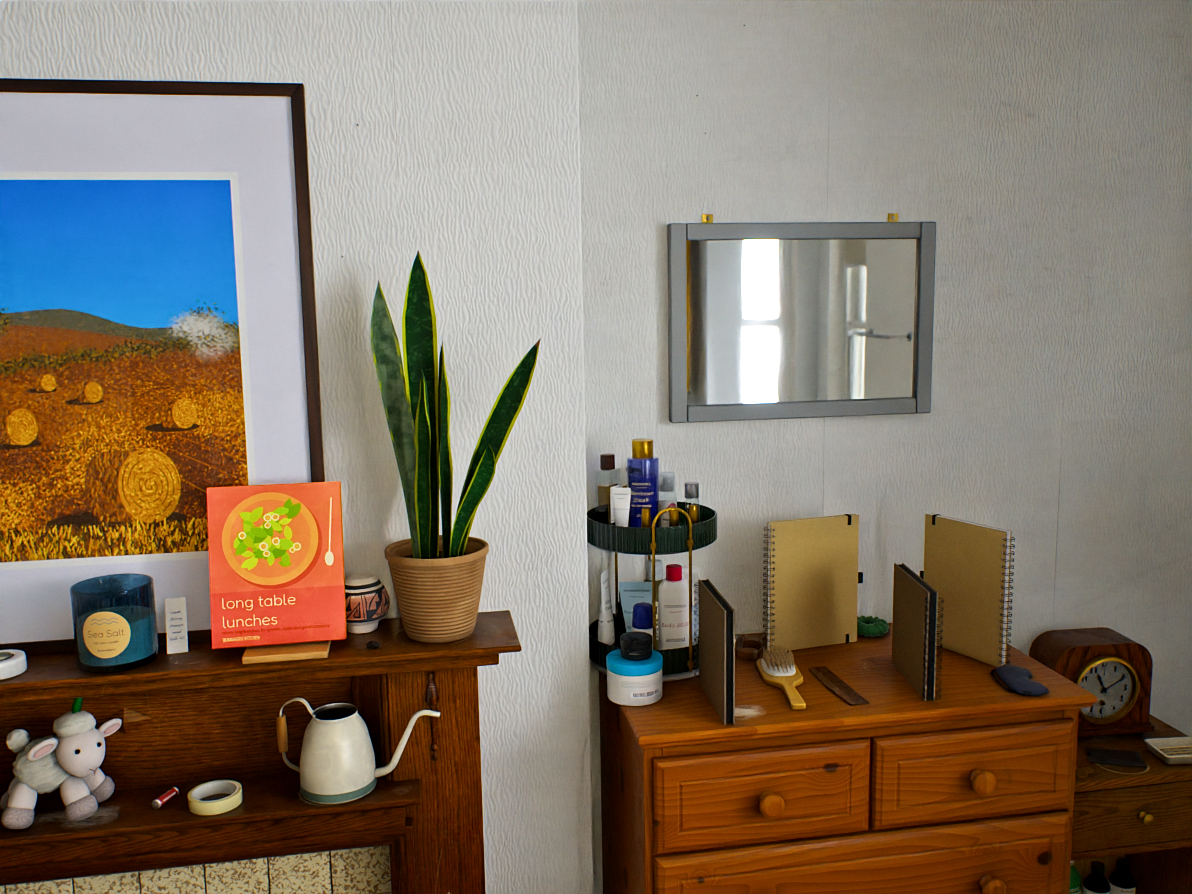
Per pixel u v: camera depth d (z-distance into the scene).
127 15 1.614
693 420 2.084
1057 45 2.137
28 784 1.647
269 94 1.648
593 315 2.048
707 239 2.038
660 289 2.064
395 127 1.707
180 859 1.709
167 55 1.632
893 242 2.119
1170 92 2.196
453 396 1.786
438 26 1.697
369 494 1.784
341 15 1.669
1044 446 2.262
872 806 1.802
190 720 1.773
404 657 1.642
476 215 1.750
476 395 1.792
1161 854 2.296
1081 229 2.205
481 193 1.746
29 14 1.591
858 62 2.070
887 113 2.095
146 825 1.650
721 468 2.139
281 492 1.663
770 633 2.051
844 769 1.772
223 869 1.821
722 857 1.759
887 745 1.783
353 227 1.718
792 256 2.086
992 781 1.786
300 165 1.666
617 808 1.990
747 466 2.149
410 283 1.662
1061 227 2.196
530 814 1.919
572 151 1.763
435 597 1.660
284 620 1.652
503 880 1.928
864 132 2.092
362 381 1.755
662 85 2.008
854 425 2.177
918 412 2.168
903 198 2.126
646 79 2.001
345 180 1.705
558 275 1.788
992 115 2.134
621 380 2.076
